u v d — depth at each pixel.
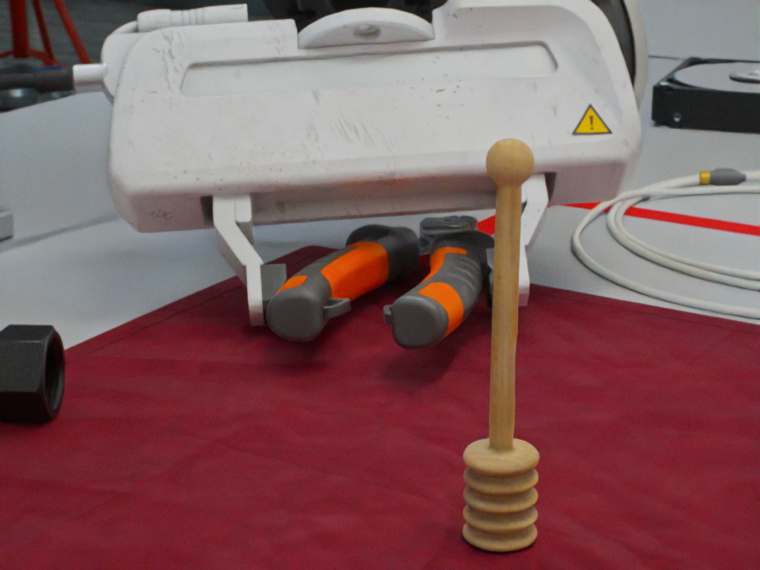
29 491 0.479
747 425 0.521
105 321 0.625
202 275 0.678
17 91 3.465
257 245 0.718
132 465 0.496
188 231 0.740
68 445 0.511
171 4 6.326
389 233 0.649
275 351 0.589
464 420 0.527
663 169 0.841
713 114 0.919
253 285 0.596
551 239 0.723
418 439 0.513
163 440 0.513
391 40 0.631
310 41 0.627
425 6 0.674
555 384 0.556
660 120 0.932
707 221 0.747
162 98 0.620
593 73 0.624
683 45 1.130
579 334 0.603
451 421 0.526
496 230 0.419
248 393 0.551
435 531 0.452
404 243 0.650
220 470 0.492
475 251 0.642
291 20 0.637
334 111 0.618
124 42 0.647
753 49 1.104
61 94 3.585
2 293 0.658
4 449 0.508
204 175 0.606
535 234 0.615
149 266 0.691
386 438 0.514
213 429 0.521
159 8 6.301
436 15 0.637
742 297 0.645
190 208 0.616
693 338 0.598
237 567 0.434
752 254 0.699
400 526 0.455
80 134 0.930
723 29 1.111
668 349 0.587
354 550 0.442
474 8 0.627
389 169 0.608
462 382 0.559
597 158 0.612
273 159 0.608
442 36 0.632
